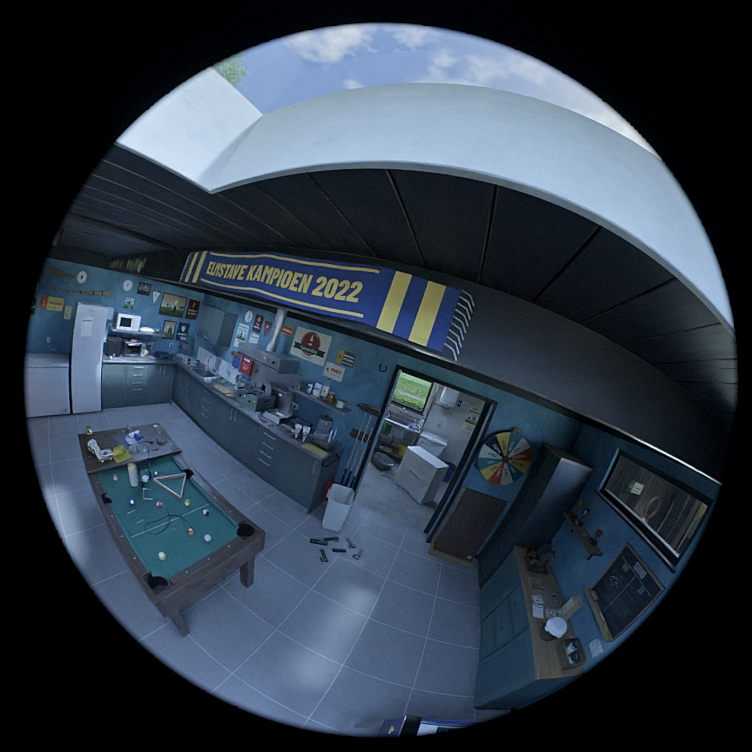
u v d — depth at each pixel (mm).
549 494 1929
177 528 1049
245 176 304
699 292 106
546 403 2449
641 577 540
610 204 147
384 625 1480
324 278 661
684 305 153
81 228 467
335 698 631
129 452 1272
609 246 192
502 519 2637
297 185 329
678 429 348
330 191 338
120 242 903
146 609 624
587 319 434
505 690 510
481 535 2595
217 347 4044
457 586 2144
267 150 291
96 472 866
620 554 865
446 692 744
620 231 152
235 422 3142
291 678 717
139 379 2920
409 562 2455
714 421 263
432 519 3078
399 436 5322
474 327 558
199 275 869
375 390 3113
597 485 1607
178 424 3306
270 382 3618
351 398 3212
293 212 447
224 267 807
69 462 1078
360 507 3351
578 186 159
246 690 465
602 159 136
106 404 2338
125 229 613
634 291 230
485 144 188
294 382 3476
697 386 270
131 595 627
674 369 317
